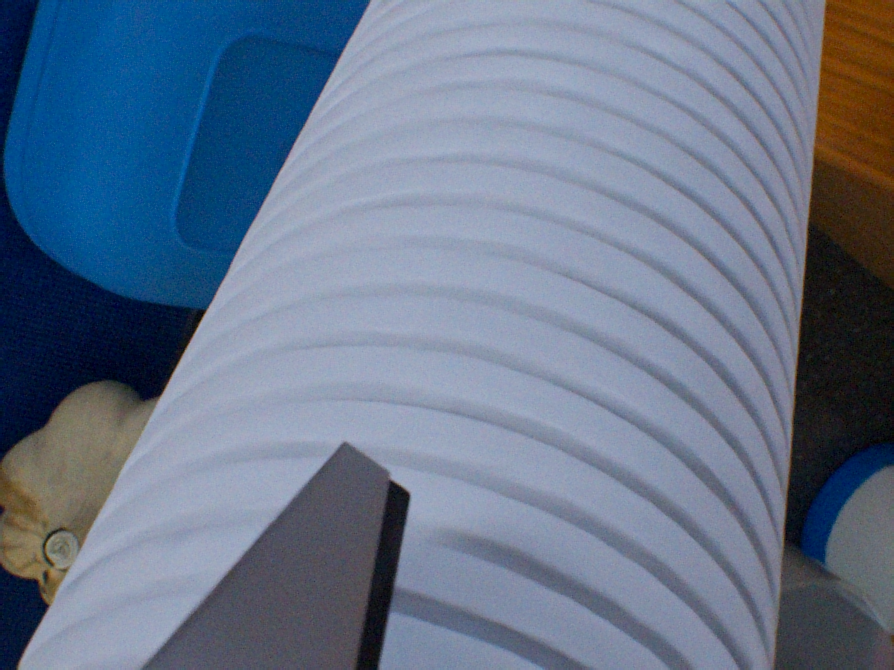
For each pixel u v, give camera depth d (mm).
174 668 67
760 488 131
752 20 173
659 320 130
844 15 356
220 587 74
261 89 332
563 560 106
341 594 80
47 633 114
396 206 134
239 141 334
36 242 361
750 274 143
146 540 110
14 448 369
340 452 92
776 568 131
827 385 534
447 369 117
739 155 155
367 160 143
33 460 359
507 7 159
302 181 148
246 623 73
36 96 341
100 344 390
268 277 134
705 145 149
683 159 145
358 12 340
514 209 134
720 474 123
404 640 98
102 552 116
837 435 548
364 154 144
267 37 327
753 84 164
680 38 160
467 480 111
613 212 135
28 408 387
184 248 338
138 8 319
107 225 332
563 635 102
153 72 321
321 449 112
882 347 540
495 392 115
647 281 131
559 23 157
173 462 118
